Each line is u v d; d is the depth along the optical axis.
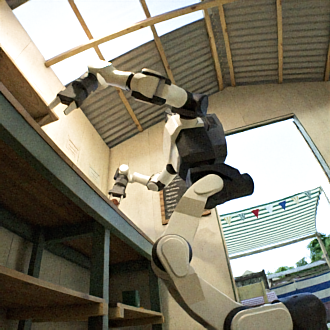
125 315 1.224
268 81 2.679
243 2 2.013
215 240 1.743
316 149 1.952
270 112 2.362
